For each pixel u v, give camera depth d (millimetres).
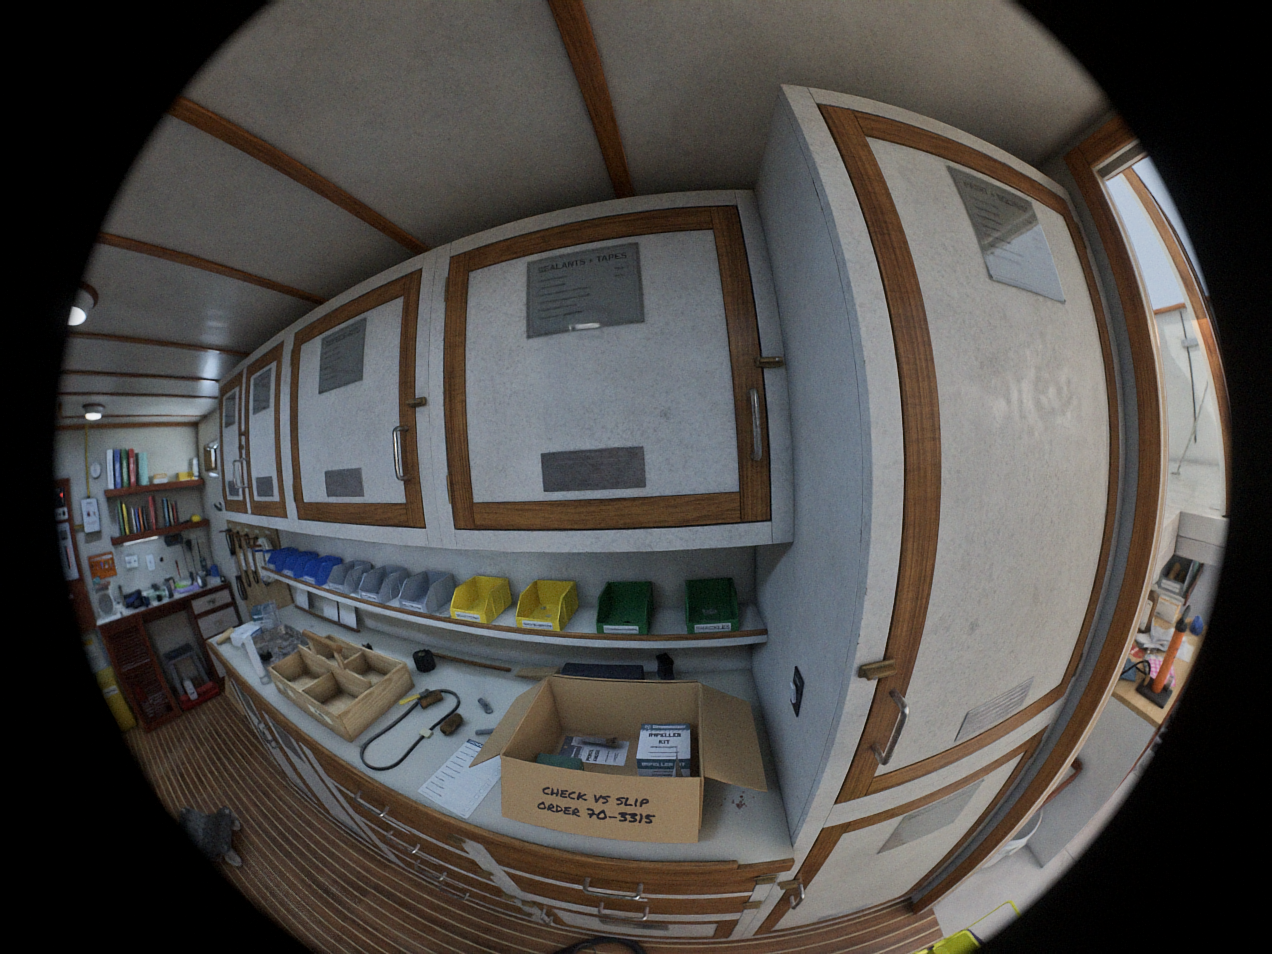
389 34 115
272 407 632
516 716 505
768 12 157
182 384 651
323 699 527
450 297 532
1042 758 196
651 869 276
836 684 293
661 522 509
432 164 379
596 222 494
